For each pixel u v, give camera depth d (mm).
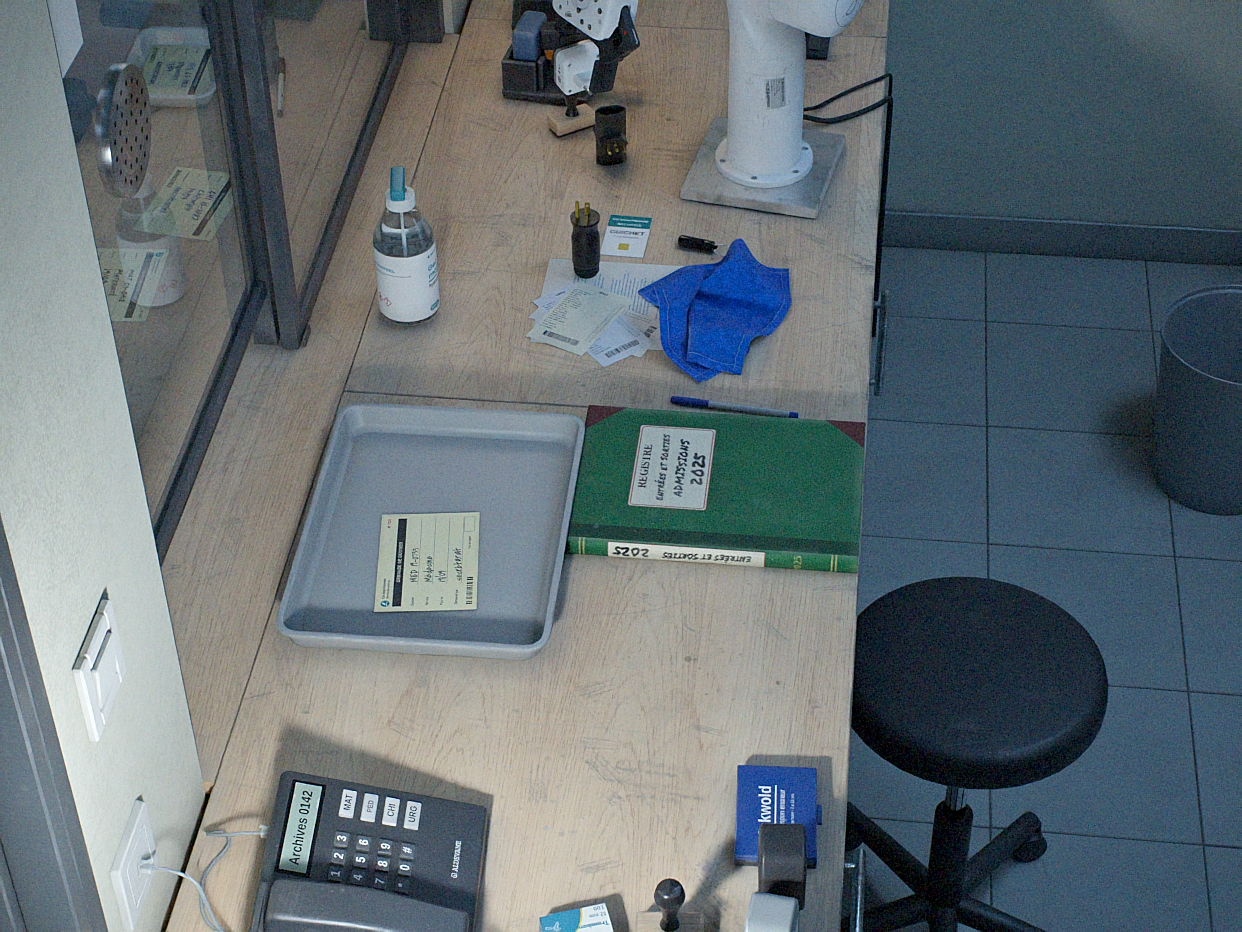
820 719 2209
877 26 3205
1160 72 4070
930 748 2660
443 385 2610
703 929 1996
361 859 2027
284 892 1948
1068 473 3868
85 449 1760
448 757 2179
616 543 2373
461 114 3048
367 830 2057
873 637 2796
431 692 2244
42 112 1620
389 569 2372
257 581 2368
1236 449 3668
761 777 2133
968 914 3037
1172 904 3175
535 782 2154
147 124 2151
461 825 2084
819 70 3118
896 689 2729
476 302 2729
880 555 3722
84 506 1767
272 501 2463
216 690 2251
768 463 2464
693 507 2412
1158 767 3366
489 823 2117
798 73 2801
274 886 1956
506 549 2395
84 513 1768
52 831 1708
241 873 2077
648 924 1998
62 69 1923
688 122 3024
